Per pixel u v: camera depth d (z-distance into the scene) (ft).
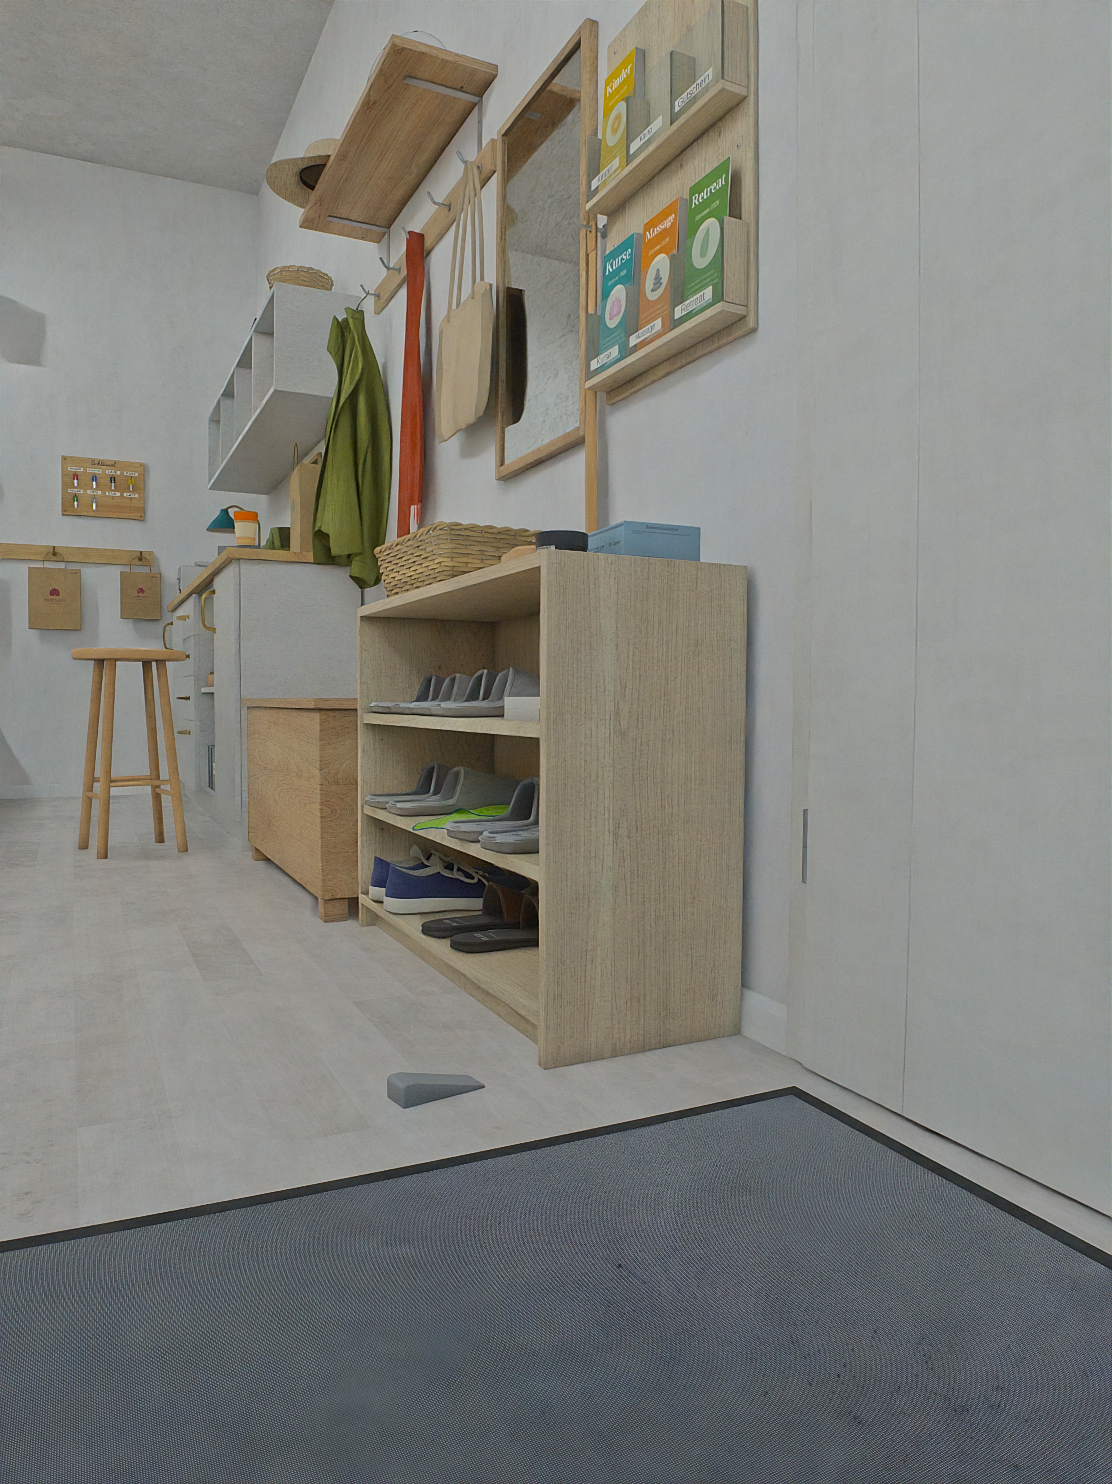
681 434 4.817
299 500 9.728
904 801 3.425
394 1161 3.144
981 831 3.131
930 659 3.309
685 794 4.192
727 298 4.208
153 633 15.118
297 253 12.772
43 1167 3.046
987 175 3.038
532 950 4.986
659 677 4.107
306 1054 4.096
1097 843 2.765
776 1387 2.059
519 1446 1.888
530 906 5.262
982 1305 2.338
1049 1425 1.923
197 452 15.277
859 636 3.609
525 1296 2.392
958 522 3.190
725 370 4.483
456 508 7.607
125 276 14.670
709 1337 2.232
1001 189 2.993
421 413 7.869
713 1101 3.639
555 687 3.891
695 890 4.238
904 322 3.373
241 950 5.788
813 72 3.823
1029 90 2.885
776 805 4.219
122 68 12.136
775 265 4.146
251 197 15.434
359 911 6.447
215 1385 2.047
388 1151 3.214
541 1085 3.789
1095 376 2.735
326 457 9.226
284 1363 2.126
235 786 9.464
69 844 9.885
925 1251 2.584
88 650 8.963
